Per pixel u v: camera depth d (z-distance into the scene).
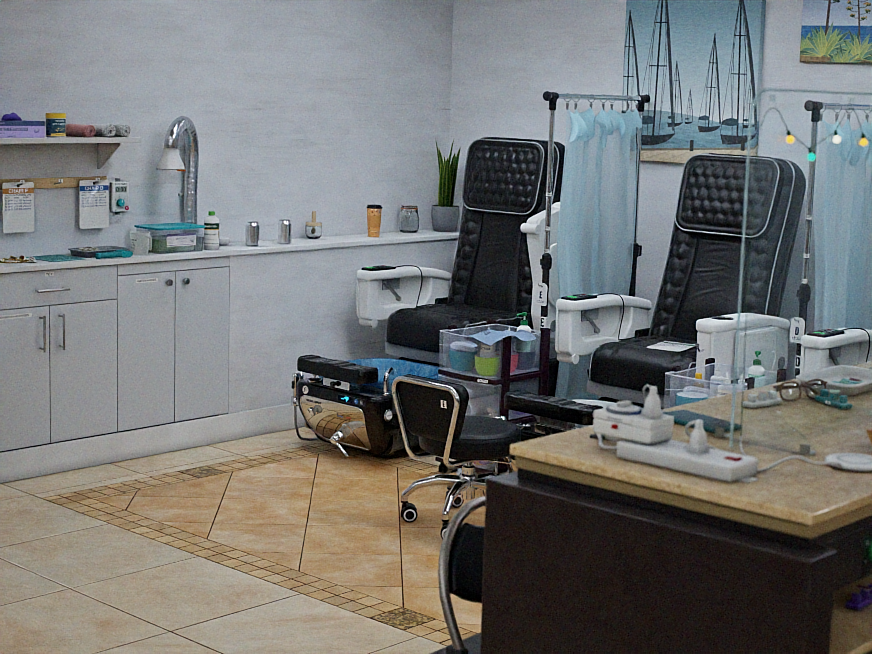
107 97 6.725
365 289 7.346
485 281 7.520
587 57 7.692
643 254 7.568
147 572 5.197
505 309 7.431
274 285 7.233
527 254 7.343
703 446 2.462
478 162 7.536
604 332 6.821
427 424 5.671
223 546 5.517
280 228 7.313
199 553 5.426
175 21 6.942
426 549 5.560
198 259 6.881
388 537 5.693
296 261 7.316
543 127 7.923
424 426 5.684
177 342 6.851
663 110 7.368
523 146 7.377
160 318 6.766
